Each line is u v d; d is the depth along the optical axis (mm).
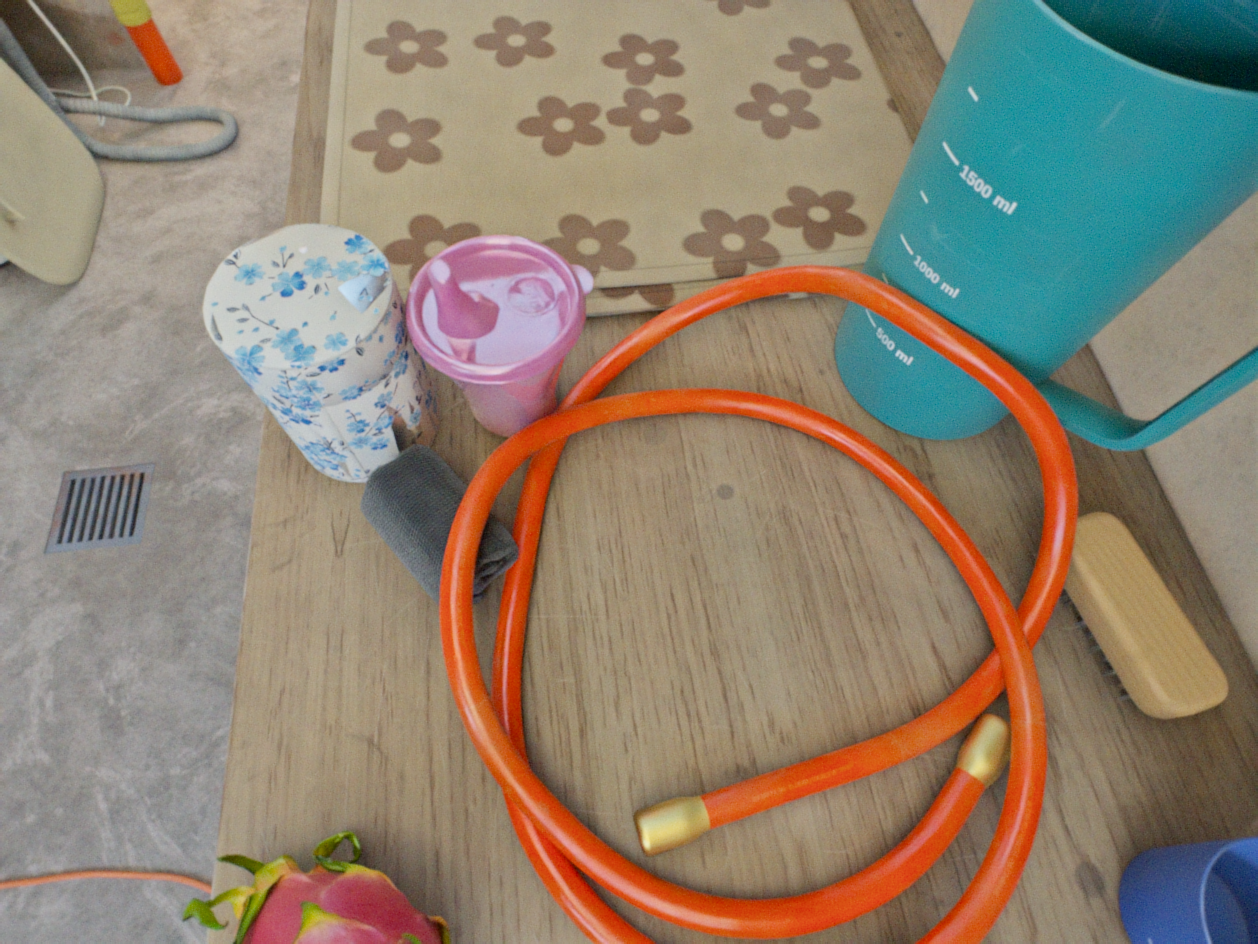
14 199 1279
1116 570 335
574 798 315
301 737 323
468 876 300
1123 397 421
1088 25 303
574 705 333
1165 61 299
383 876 264
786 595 360
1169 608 328
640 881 289
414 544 324
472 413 402
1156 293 391
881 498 386
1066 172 241
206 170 1556
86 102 1506
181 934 934
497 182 470
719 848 308
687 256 439
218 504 1206
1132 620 325
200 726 1048
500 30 542
